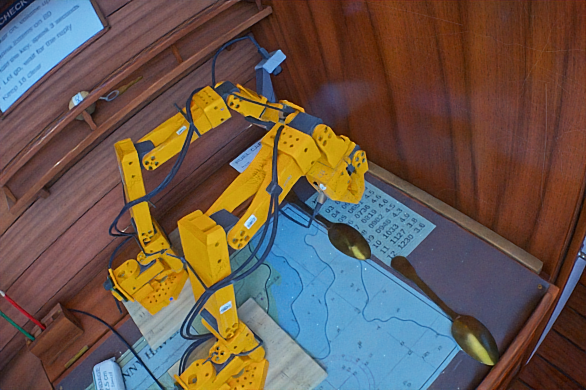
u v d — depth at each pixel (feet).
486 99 1.526
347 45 1.975
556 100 1.239
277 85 2.825
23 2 1.569
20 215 2.113
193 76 2.480
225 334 1.562
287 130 1.509
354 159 1.715
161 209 2.766
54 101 1.984
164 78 2.020
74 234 2.409
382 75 1.935
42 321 2.238
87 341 2.307
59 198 2.246
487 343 1.662
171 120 1.918
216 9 2.017
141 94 1.981
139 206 1.907
